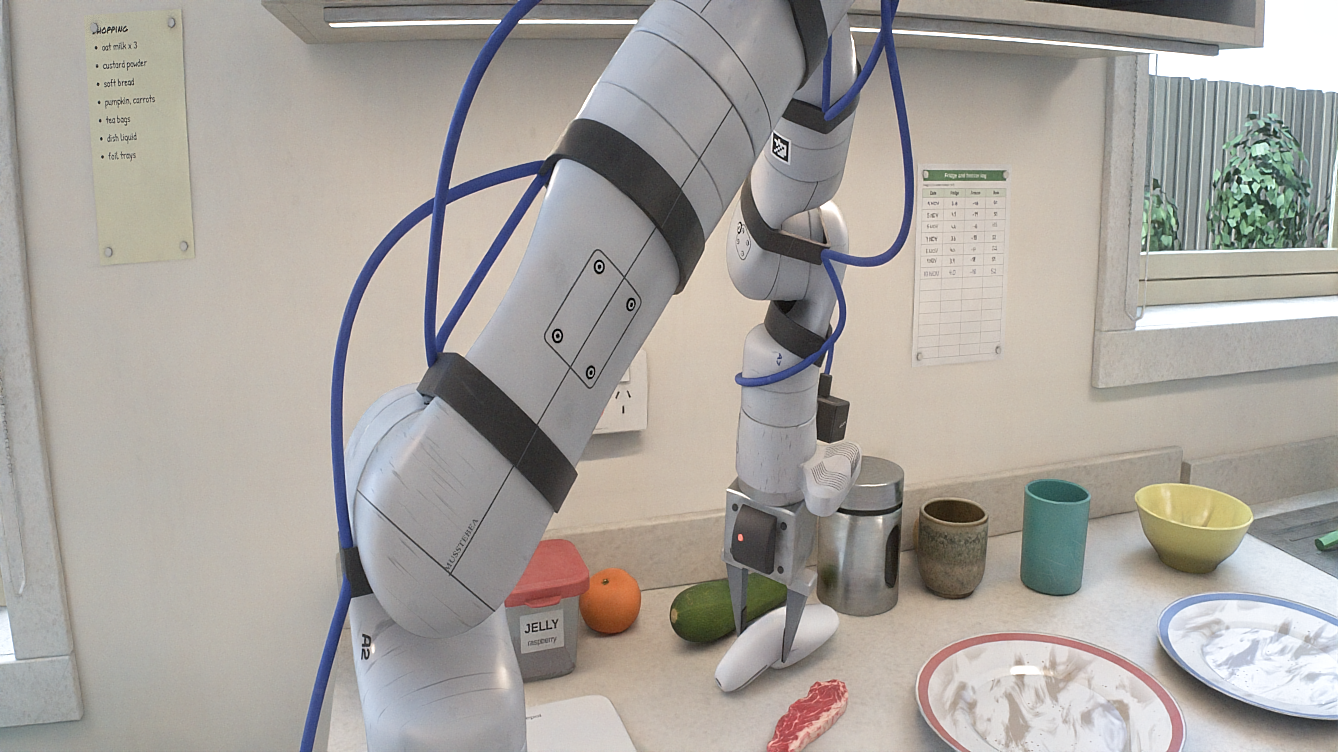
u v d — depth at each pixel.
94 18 0.887
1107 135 1.233
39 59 0.879
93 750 1.005
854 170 1.147
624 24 0.898
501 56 1.012
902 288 1.191
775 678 0.951
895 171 1.162
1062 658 0.938
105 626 0.989
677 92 0.471
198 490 0.996
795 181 0.708
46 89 0.886
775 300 0.821
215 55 0.930
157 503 0.985
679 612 0.986
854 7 0.783
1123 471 1.316
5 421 0.904
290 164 0.969
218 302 0.971
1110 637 1.000
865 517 1.049
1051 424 1.292
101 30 0.891
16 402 0.910
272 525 1.025
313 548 1.042
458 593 0.447
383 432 0.461
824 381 0.926
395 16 0.707
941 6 0.805
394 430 0.454
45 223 0.907
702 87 0.473
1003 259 1.224
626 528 1.118
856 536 1.055
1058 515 1.078
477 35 0.959
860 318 1.181
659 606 1.102
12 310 0.895
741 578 0.921
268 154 0.961
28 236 0.904
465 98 0.422
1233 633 0.980
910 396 1.220
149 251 0.941
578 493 1.118
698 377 1.135
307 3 0.667
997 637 0.972
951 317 1.216
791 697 0.918
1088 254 1.264
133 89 0.910
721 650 1.006
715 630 0.998
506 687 0.506
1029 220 1.228
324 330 1.007
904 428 1.225
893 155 1.158
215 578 1.016
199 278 0.961
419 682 0.494
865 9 0.786
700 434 1.148
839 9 0.520
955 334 1.222
